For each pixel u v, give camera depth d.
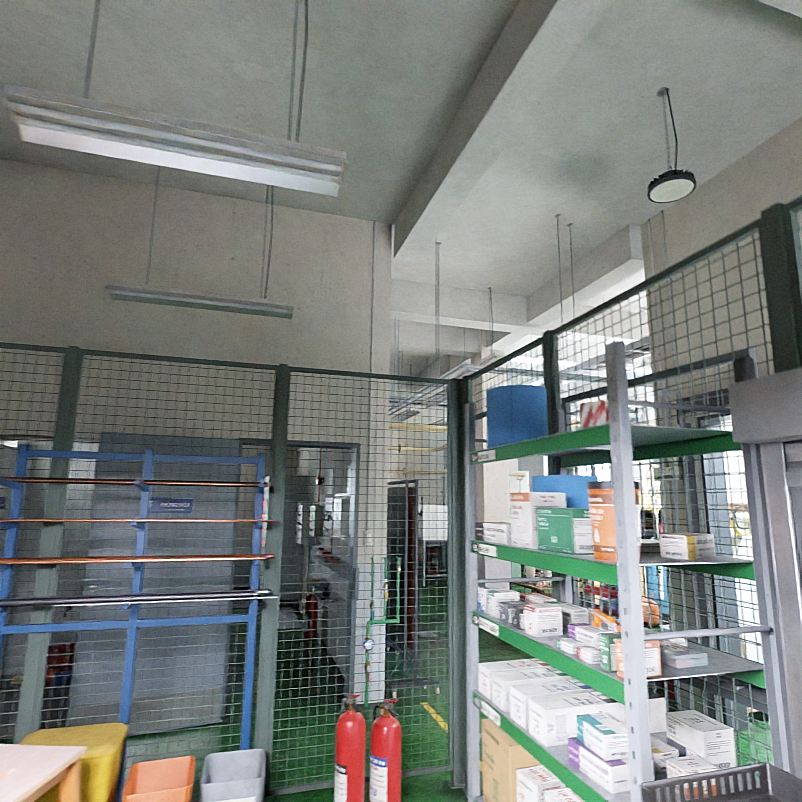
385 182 4.326
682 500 4.287
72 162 4.120
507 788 1.695
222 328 4.367
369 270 4.837
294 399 4.444
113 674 3.565
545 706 1.531
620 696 1.205
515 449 1.740
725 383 3.969
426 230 4.398
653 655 1.244
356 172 4.200
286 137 3.805
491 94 3.013
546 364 2.427
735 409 1.278
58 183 4.181
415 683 4.401
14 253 4.008
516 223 4.934
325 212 4.788
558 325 6.764
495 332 7.463
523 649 1.616
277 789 2.747
